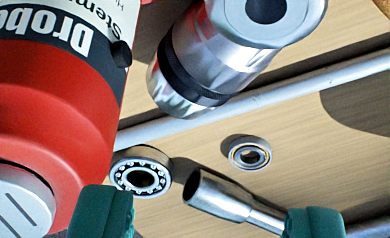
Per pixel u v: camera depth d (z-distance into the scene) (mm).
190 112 438
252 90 482
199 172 540
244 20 315
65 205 288
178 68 415
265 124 513
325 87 465
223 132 522
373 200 564
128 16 341
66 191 282
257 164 533
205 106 431
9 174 266
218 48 395
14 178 265
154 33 462
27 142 264
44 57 285
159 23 456
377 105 493
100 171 299
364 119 503
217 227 603
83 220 140
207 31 394
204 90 416
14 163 273
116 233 138
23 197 268
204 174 538
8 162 272
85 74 292
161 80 428
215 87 413
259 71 410
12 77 274
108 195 147
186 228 607
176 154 542
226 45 391
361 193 559
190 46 403
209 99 425
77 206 145
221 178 548
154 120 510
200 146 534
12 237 287
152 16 452
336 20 445
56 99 275
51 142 270
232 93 425
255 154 536
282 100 476
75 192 282
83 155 283
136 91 499
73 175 275
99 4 321
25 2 305
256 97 478
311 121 508
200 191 531
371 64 450
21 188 265
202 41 396
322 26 449
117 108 312
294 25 315
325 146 525
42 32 294
